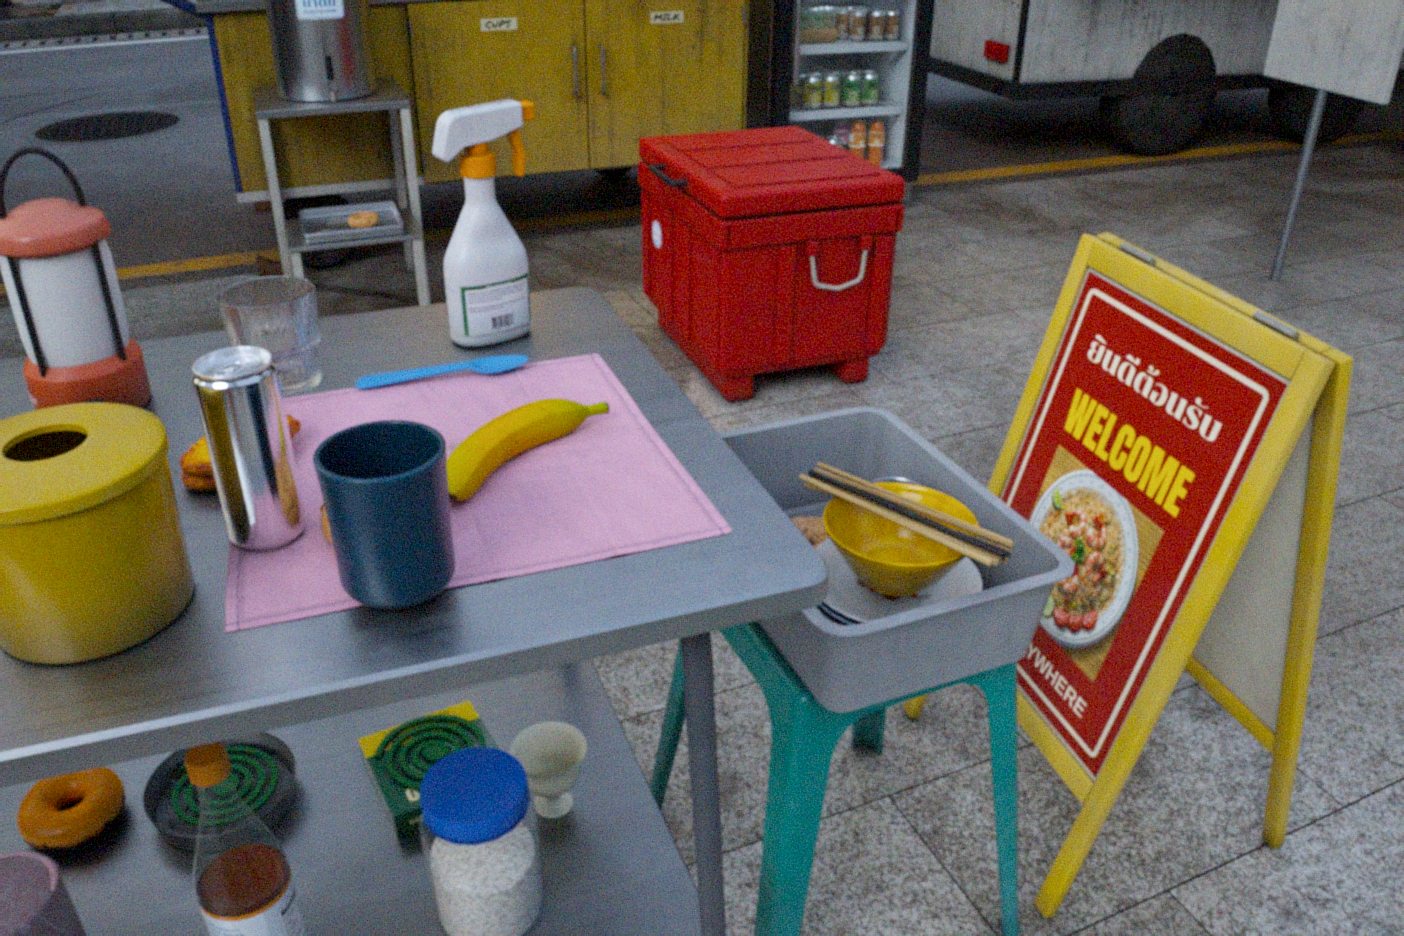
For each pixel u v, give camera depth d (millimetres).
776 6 3626
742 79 3638
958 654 1069
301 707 631
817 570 742
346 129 3274
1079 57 4616
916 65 3886
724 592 718
